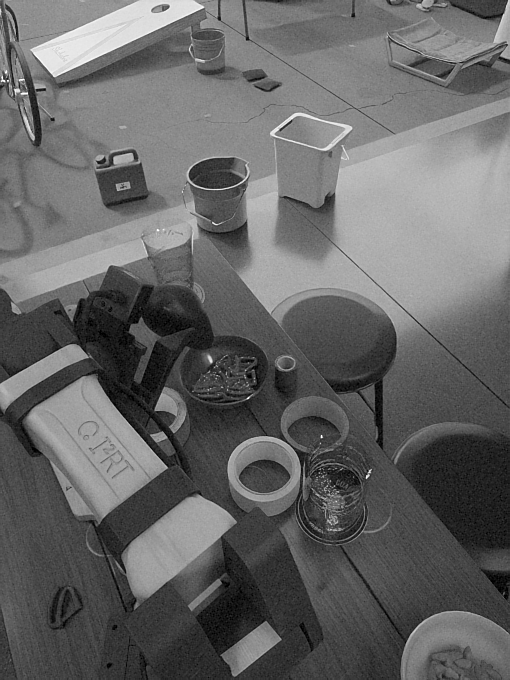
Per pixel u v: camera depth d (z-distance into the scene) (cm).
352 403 202.0
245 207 271.9
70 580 71.4
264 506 74.0
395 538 73.7
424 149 321.3
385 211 281.4
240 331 100.1
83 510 75.9
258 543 29.7
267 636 32.3
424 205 283.9
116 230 277.6
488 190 291.2
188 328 61.1
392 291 241.4
